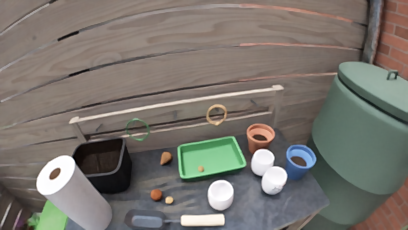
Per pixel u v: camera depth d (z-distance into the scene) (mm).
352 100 405
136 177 578
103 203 417
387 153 304
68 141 684
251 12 519
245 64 630
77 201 317
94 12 431
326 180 526
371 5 465
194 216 414
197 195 506
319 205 406
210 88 664
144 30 503
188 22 514
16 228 770
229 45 708
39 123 598
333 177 491
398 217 424
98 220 378
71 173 312
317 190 451
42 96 536
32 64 455
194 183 546
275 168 481
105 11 439
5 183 788
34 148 666
